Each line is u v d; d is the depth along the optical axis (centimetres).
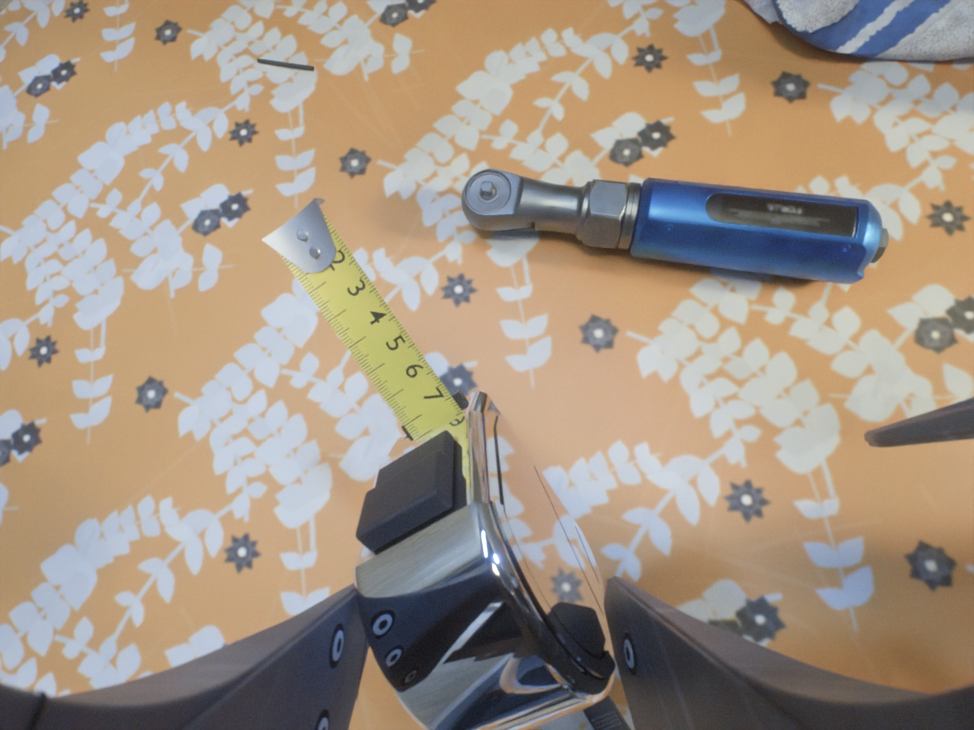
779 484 26.5
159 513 30.1
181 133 36.1
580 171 31.8
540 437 28.5
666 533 26.6
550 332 29.7
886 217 28.9
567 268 30.5
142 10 39.2
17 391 33.1
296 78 36.0
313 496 29.3
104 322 33.5
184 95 36.9
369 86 35.1
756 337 28.2
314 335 31.5
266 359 31.5
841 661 24.4
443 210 32.3
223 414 31.0
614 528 27.0
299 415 30.4
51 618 29.5
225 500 29.8
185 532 29.7
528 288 30.5
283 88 35.9
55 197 36.2
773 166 30.3
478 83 34.1
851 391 27.0
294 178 34.2
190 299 33.1
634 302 29.5
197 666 7.2
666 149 31.4
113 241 34.8
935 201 28.7
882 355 27.3
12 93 38.9
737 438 27.2
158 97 37.1
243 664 7.2
